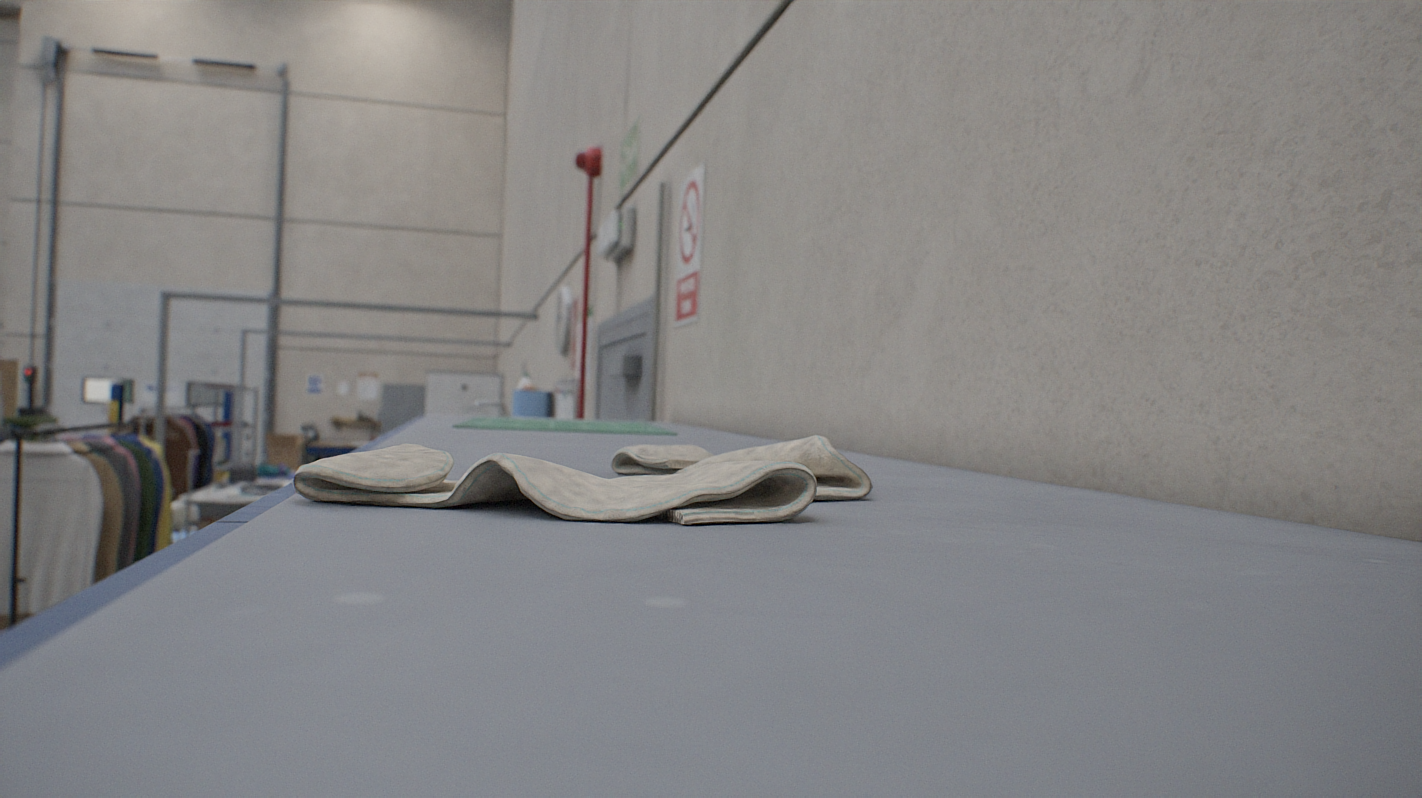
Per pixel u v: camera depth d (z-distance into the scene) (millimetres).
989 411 750
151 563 268
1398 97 419
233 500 7449
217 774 114
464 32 15127
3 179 18103
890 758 130
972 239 786
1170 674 177
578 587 238
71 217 13762
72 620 201
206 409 14161
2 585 4021
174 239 14113
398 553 275
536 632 191
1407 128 414
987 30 773
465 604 213
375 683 153
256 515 375
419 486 385
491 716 140
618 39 2915
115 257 13916
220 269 14278
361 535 305
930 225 860
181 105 14113
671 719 142
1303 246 467
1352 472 436
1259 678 176
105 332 13806
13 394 10339
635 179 2487
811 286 1158
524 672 163
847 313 1043
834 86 1107
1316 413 456
